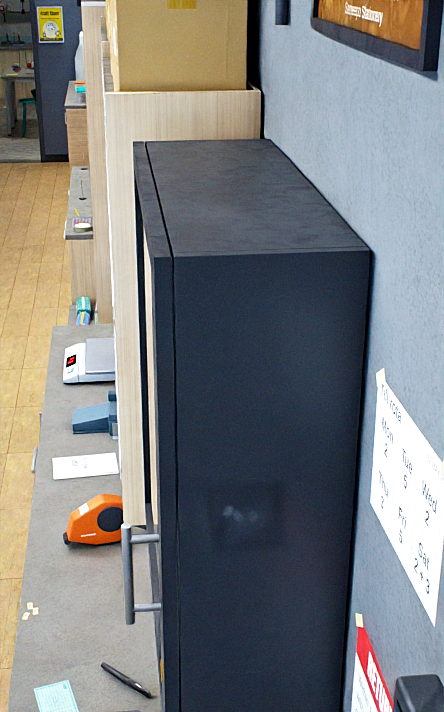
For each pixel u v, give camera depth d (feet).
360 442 3.533
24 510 13.737
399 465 2.959
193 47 5.258
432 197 2.628
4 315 20.972
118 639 6.737
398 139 2.910
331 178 3.804
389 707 3.195
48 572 7.456
